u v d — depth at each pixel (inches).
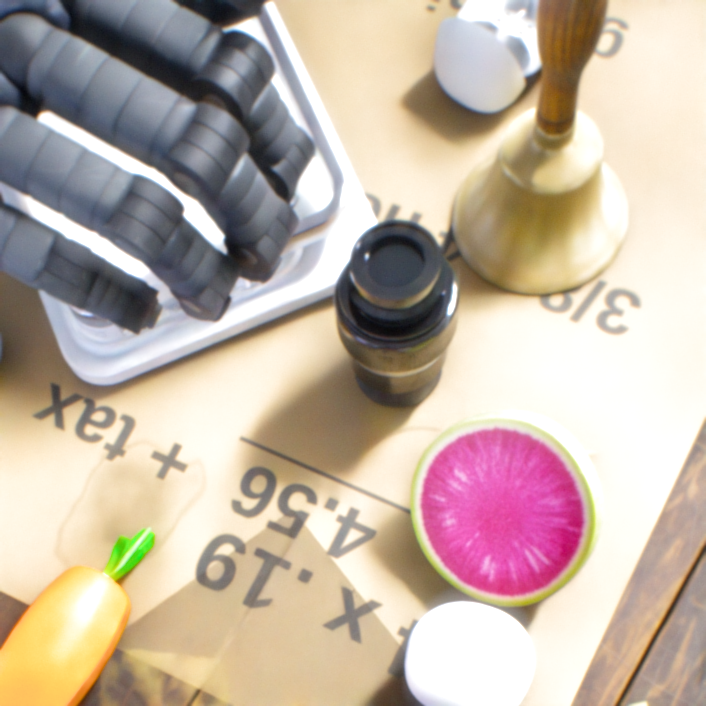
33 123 10.65
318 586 20.47
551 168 19.49
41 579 21.09
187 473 21.29
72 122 10.82
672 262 21.24
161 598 20.72
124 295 11.39
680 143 21.84
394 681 19.84
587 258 21.02
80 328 21.18
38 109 11.03
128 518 21.20
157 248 10.78
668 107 22.07
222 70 10.63
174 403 21.69
